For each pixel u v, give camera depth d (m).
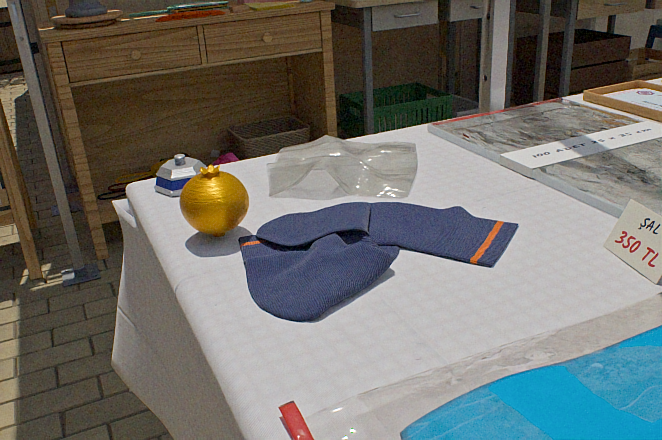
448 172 0.796
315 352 0.476
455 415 0.383
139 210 0.754
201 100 2.613
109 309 1.966
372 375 0.449
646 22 3.760
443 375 0.444
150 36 2.067
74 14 2.031
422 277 0.566
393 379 0.444
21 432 1.491
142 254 0.787
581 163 0.767
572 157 0.782
